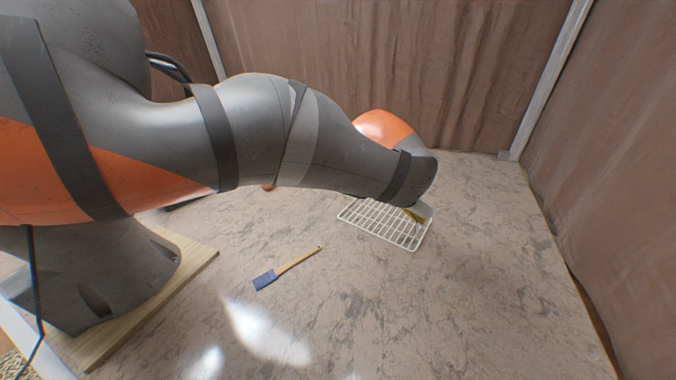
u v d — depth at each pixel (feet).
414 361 1.353
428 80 3.380
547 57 2.695
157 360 1.435
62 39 0.457
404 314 1.585
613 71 1.841
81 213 0.516
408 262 1.949
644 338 1.186
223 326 1.587
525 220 2.297
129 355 1.469
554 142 2.450
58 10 0.456
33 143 0.425
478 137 3.516
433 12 2.920
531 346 1.384
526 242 2.059
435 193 2.778
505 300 1.628
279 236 2.305
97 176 0.482
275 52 4.127
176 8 3.934
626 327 1.310
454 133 3.618
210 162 0.622
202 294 1.805
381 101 3.808
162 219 2.652
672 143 1.231
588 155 1.900
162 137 0.548
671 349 1.054
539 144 2.871
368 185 0.952
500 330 1.467
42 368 1.445
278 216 2.576
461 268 1.870
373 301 1.676
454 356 1.363
